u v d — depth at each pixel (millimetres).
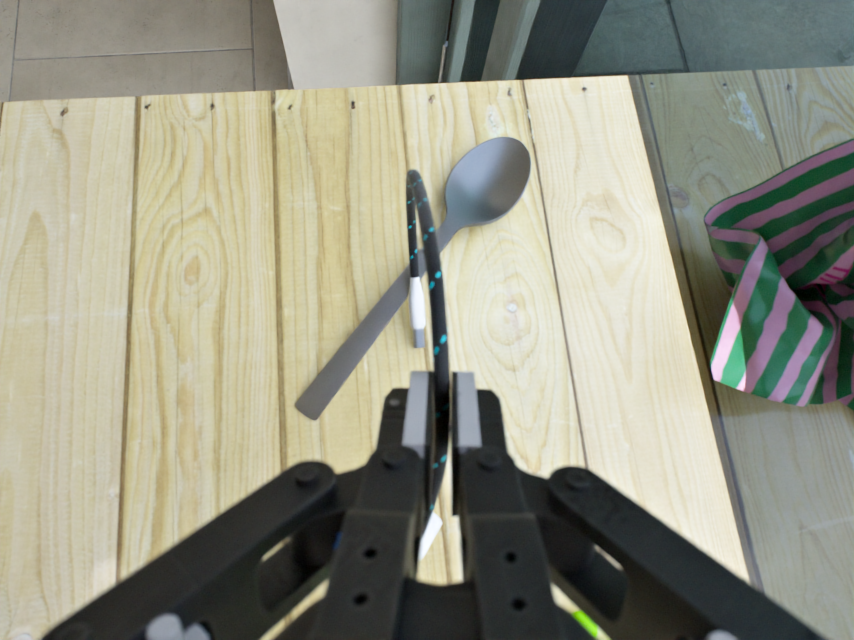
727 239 303
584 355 312
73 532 272
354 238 322
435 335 159
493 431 144
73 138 328
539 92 357
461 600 96
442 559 279
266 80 1230
